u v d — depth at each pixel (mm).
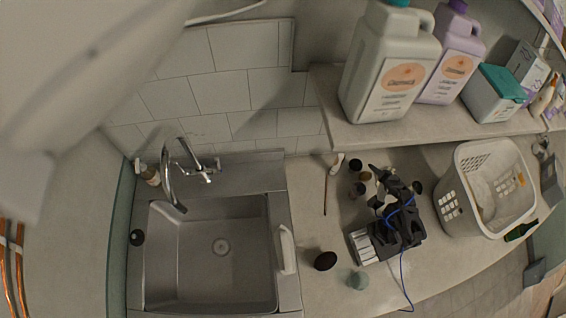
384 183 667
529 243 1324
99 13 85
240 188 821
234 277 890
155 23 127
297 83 575
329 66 512
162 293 724
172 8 136
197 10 379
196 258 926
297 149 860
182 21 169
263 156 848
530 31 347
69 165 464
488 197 779
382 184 671
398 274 653
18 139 77
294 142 816
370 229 697
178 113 617
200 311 642
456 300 1258
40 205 98
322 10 408
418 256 680
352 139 403
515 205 628
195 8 375
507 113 404
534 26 317
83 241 473
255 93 591
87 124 134
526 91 418
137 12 108
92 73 102
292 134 772
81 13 75
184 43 432
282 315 599
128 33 110
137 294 603
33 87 71
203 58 474
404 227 537
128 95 161
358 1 390
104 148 638
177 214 928
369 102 355
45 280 283
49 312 245
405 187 618
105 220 599
